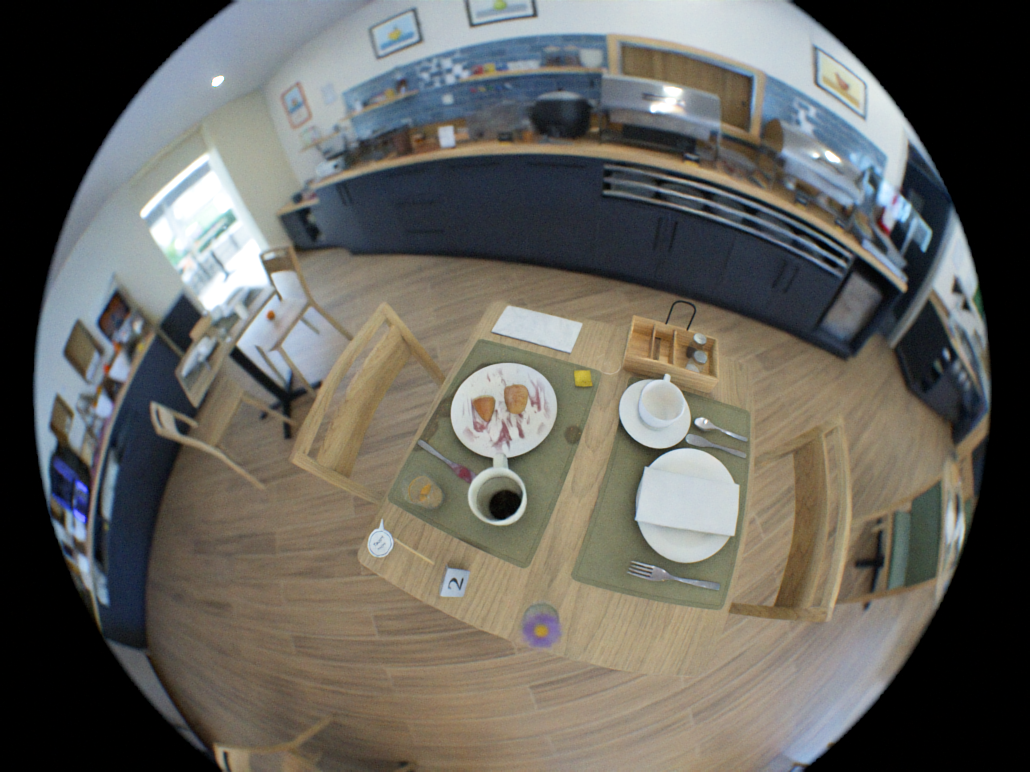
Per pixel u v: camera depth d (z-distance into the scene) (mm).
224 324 1055
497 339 711
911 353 887
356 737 574
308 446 550
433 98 1551
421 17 831
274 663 768
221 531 1205
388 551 475
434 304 1947
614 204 1379
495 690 786
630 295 1784
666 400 543
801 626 610
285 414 1572
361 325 1953
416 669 847
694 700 597
